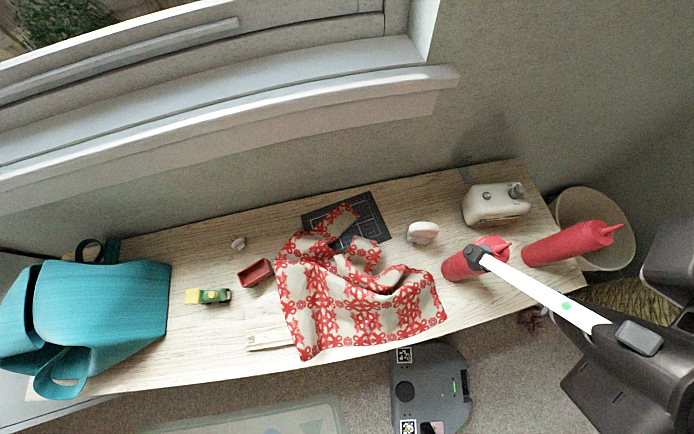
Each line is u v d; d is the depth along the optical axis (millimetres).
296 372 887
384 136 406
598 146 627
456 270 369
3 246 413
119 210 410
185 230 497
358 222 489
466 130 434
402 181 530
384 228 482
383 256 460
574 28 256
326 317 406
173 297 434
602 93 391
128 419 799
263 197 506
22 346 278
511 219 439
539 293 148
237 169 395
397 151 457
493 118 412
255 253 470
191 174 374
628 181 822
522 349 883
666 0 229
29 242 426
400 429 671
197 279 449
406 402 705
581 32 262
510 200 408
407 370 748
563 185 942
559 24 249
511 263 442
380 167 500
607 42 281
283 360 385
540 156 610
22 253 461
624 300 663
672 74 367
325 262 451
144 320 373
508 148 531
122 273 360
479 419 786
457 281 433
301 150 392
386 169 513
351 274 373
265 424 798
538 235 464
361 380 869
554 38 267
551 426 754
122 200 385
